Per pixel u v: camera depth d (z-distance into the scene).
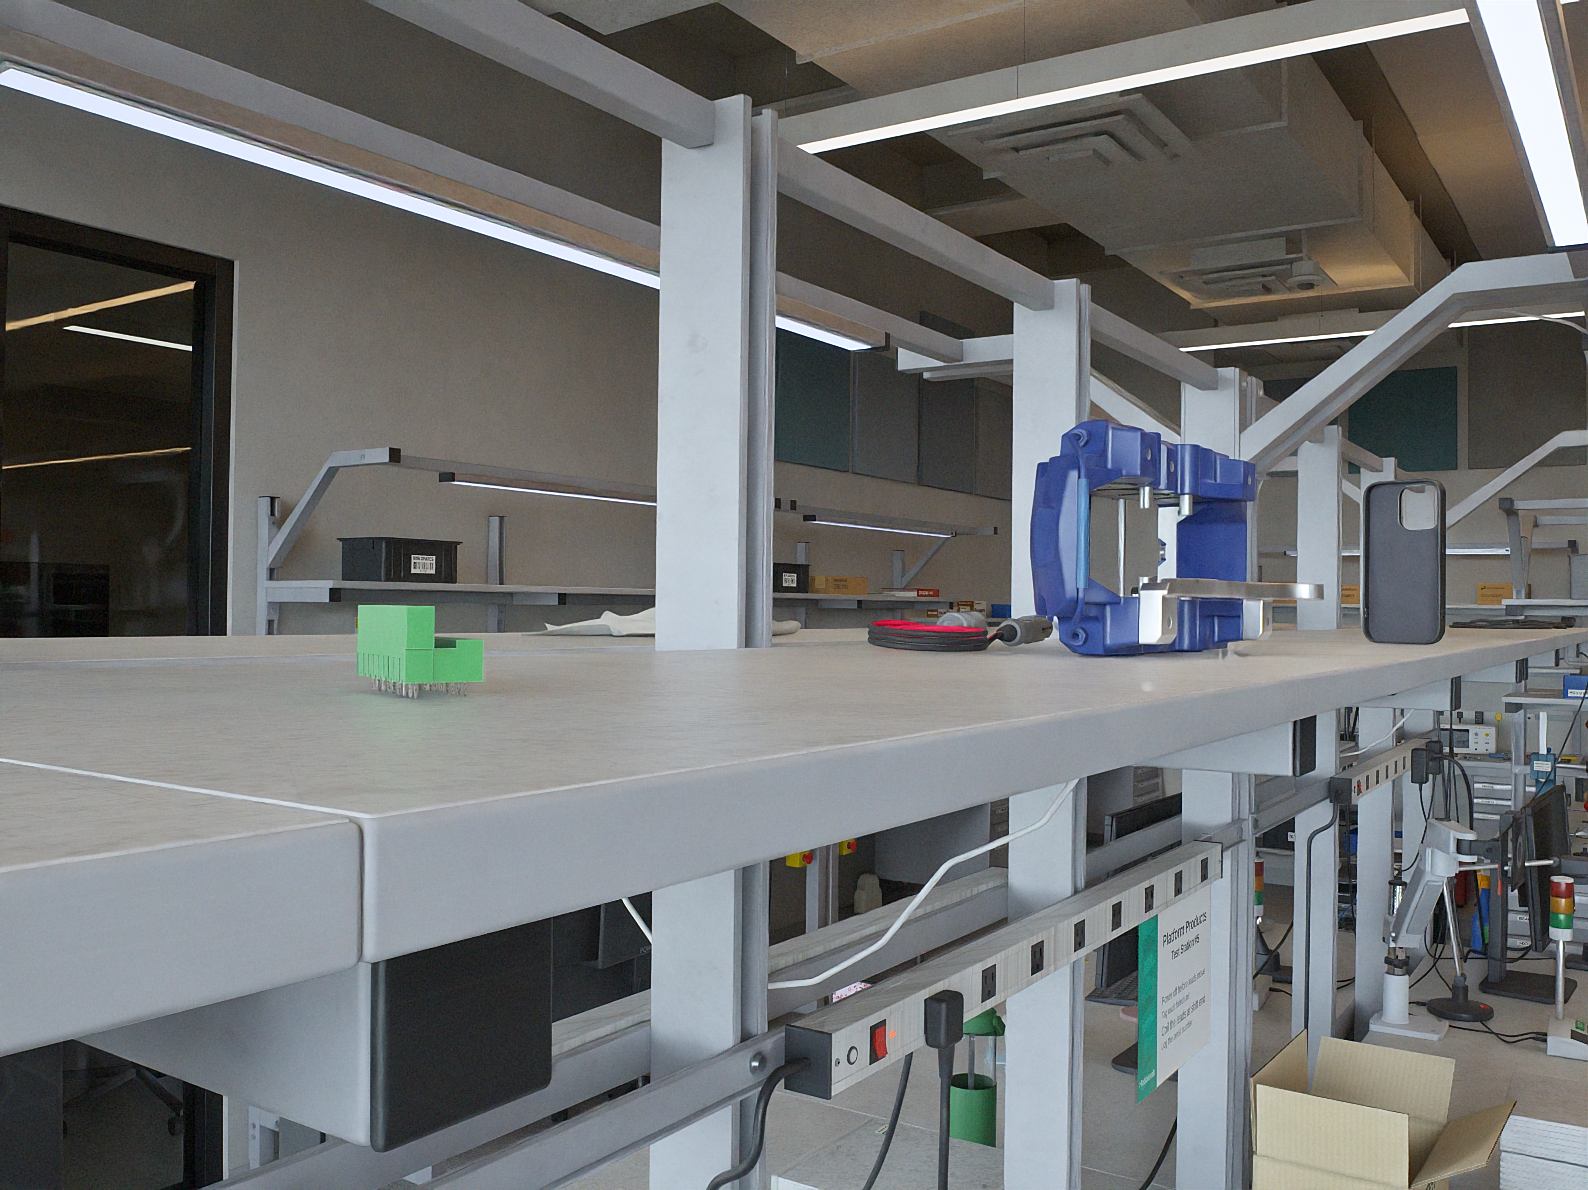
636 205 5.085
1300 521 2.437
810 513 5.237
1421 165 6.008
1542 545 7.057
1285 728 0.689
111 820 0.161
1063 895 1.363
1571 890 2.613
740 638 0.883
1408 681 0.806
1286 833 7.826
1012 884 1.394
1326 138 4.710
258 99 1.052
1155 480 0.828
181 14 3.527
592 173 4.880
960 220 7.058
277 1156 3.779
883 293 6.647
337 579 3.962
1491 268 1.673
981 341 2.066
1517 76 0.949
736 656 0.734
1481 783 6.948
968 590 7.436
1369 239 5.487
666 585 0.914
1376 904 2.889
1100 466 0.771
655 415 5.184
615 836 0.206
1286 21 2.971
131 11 3.410
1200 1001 1.724
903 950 1.212
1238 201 5.015
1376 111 5.370
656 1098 0.806
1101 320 1.488
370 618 0.399
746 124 0.887
